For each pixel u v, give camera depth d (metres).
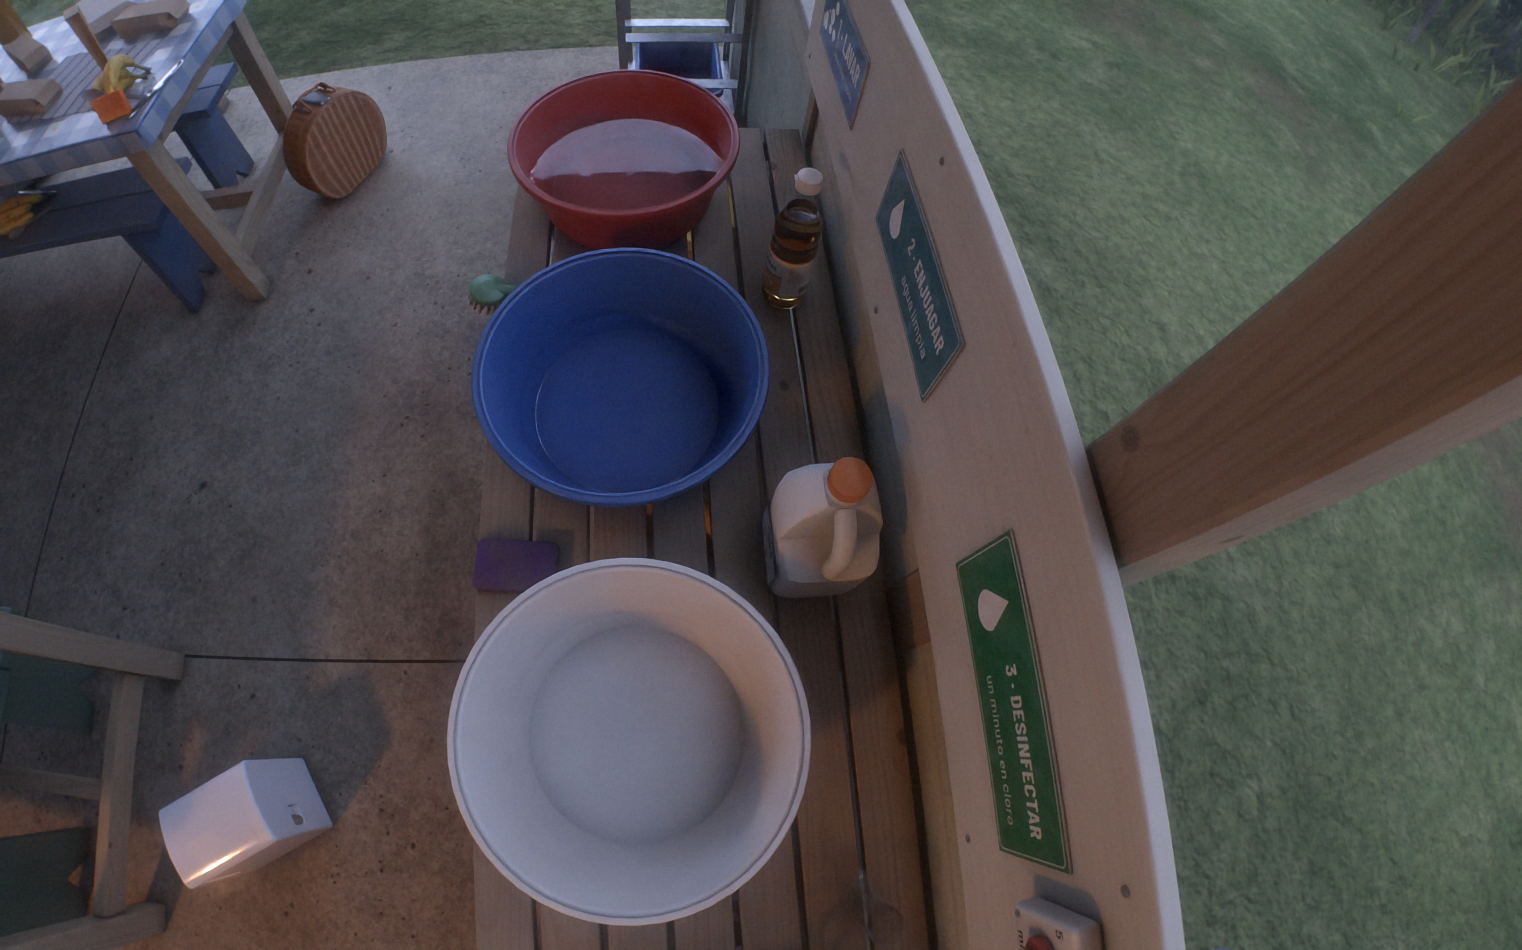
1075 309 2.002
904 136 0.630
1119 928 0.314
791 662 0.632
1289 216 2.401
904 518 0.787
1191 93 2.735
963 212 0.518
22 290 1.774
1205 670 1.528
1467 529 1.825
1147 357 1.949
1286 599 1.627
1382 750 1.438
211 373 1.686
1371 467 0.226
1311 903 1.259
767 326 0.975
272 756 1.291
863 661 0.782
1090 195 2.261
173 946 1.072
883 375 0.757
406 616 1.461
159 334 1.731
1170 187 2.354
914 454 0.670
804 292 0.965
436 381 1.724
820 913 0.656
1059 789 0.393
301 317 1.785
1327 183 2.635
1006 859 0.461
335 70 2.306
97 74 1.199
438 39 2.454
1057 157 2.339
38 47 1.190
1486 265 0.148
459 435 1.663
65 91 1.173
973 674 0.538
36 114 1.135
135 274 1.828
